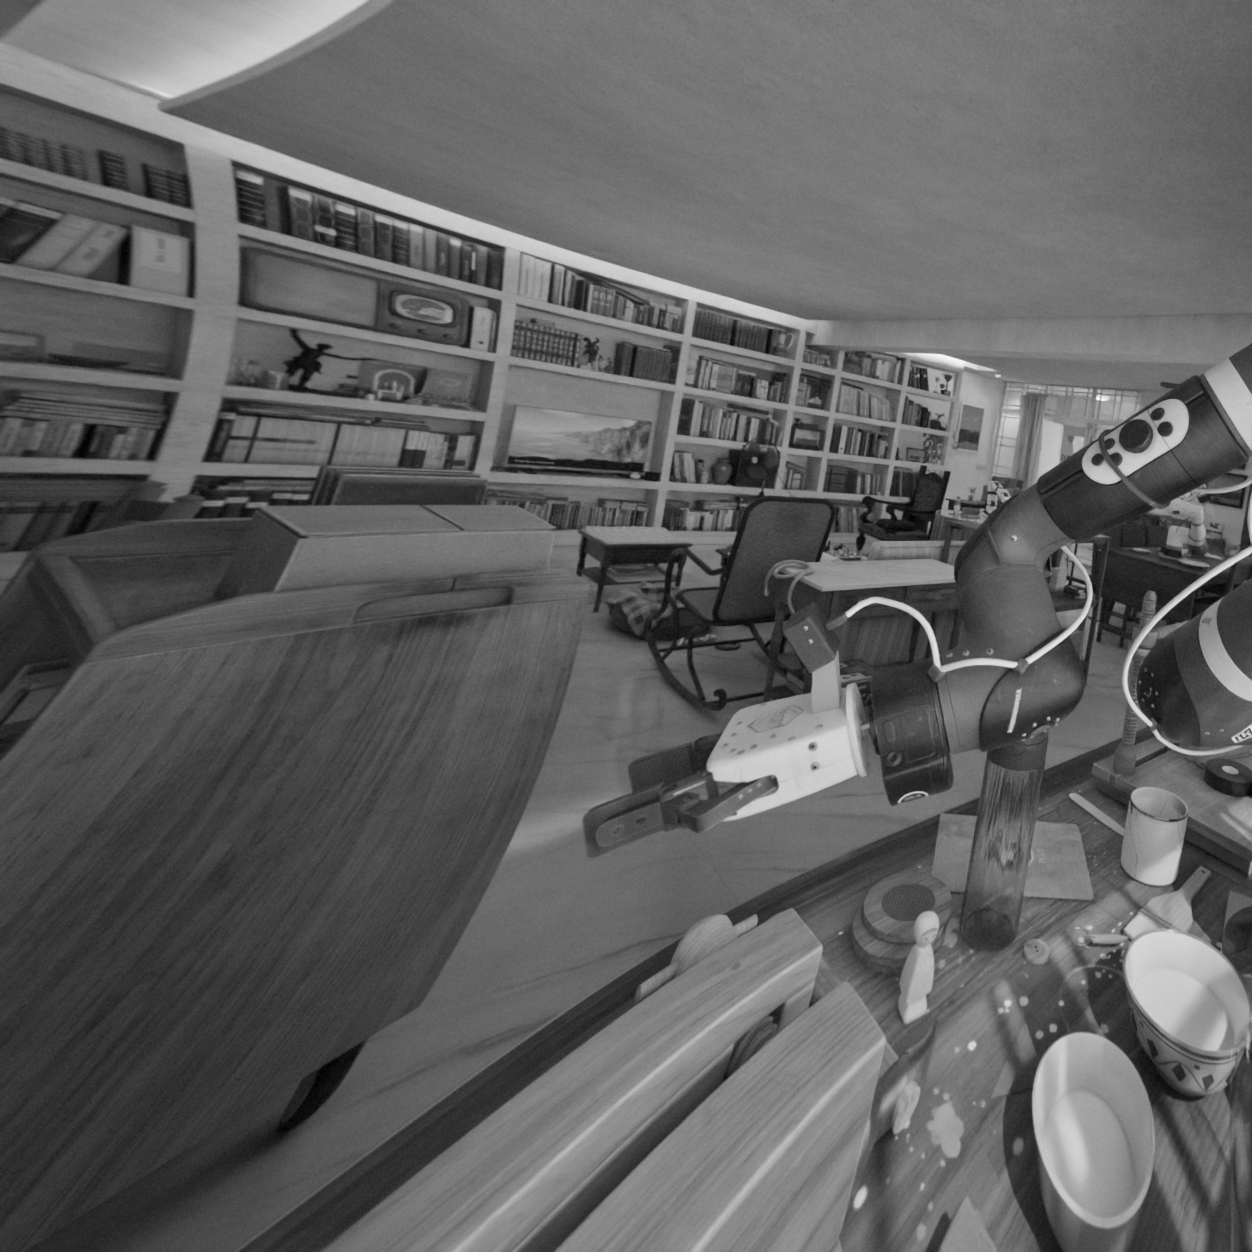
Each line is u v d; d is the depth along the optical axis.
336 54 2.795
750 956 0.583
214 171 4.642
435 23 2.279
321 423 4.845
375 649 1.449
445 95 2.799
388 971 1.604
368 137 3.673
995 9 1.467
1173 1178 0.594
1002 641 0.558
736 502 6.662
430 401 5.271
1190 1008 0.682
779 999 0.573
